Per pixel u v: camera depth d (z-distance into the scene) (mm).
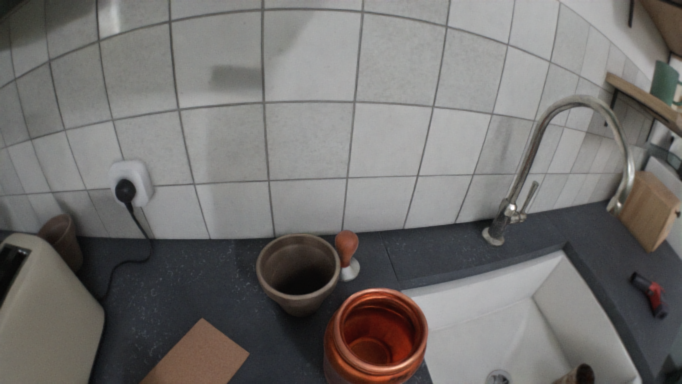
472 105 418
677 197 446
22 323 124
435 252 514
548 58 373
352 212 515
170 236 482
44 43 208
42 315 162
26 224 383
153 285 393
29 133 278
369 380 222
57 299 198
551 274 583
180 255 459
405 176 487
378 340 333
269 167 432
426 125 430
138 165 371
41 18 180
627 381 228
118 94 308
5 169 289
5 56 172
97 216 422
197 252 471
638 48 354
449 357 527
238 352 325
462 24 333
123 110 325
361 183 479
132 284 383
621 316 321
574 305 478
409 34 339
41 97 256
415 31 337
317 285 417
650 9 241
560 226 588
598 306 396
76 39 233
